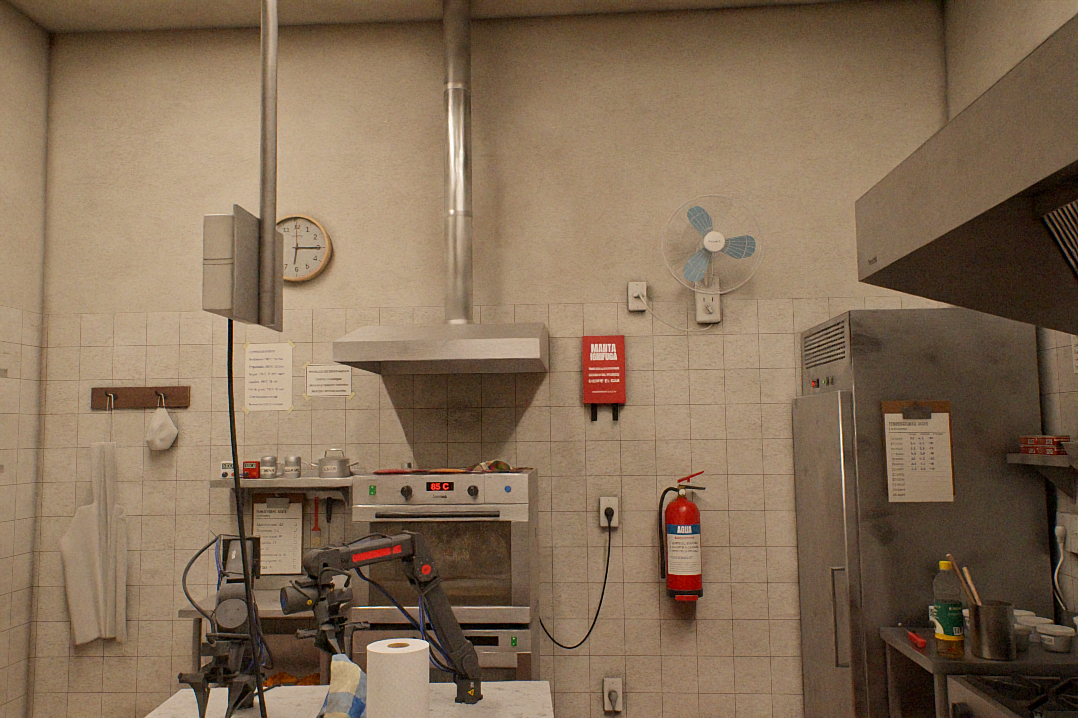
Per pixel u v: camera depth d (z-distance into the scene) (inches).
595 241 152.57
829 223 150.37
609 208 152.90
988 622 99.99
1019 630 102.99
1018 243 103.49
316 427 152.89
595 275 152.09
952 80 148.46
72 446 155.24
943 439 118.36
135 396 154.57
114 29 160.32
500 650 123.63
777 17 153.83
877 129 151.18
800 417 141.75
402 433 151.89
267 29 46.56
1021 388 118.93
